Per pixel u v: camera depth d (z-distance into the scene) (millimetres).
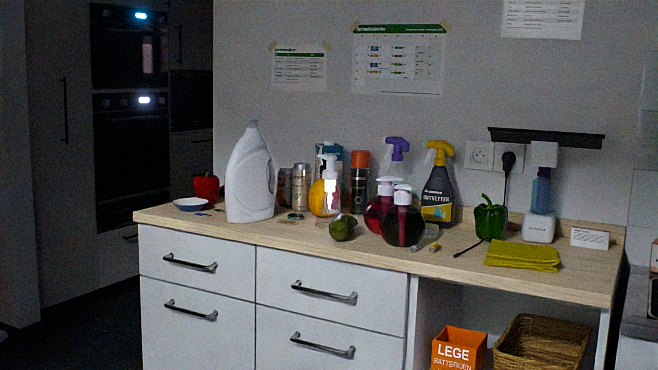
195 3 3842
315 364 1593
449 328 1599
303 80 1984
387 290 1464
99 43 3220
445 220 1710
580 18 1570
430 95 1793
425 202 1722
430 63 1779
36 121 2939
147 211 1811
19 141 2817
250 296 1662
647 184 1550
